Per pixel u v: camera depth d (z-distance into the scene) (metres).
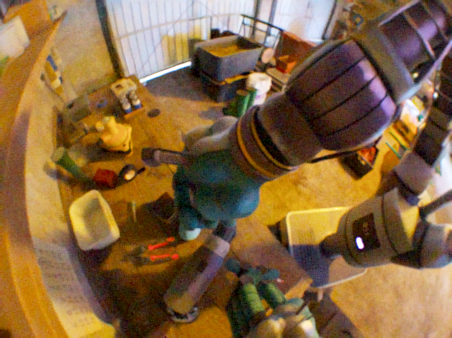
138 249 0.485
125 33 1.571
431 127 0.296
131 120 0.745
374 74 0.087
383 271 1.120
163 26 1.801
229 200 0.208
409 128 1.912
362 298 1.013
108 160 0.633
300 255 0.976
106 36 1.373
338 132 0.110
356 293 1.044
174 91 2.099
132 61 1.929
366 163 1.467
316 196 1.498
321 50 0.094
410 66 0.086
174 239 0.485
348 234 0.679
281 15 2.686
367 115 0.092
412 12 0.068
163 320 0.385
